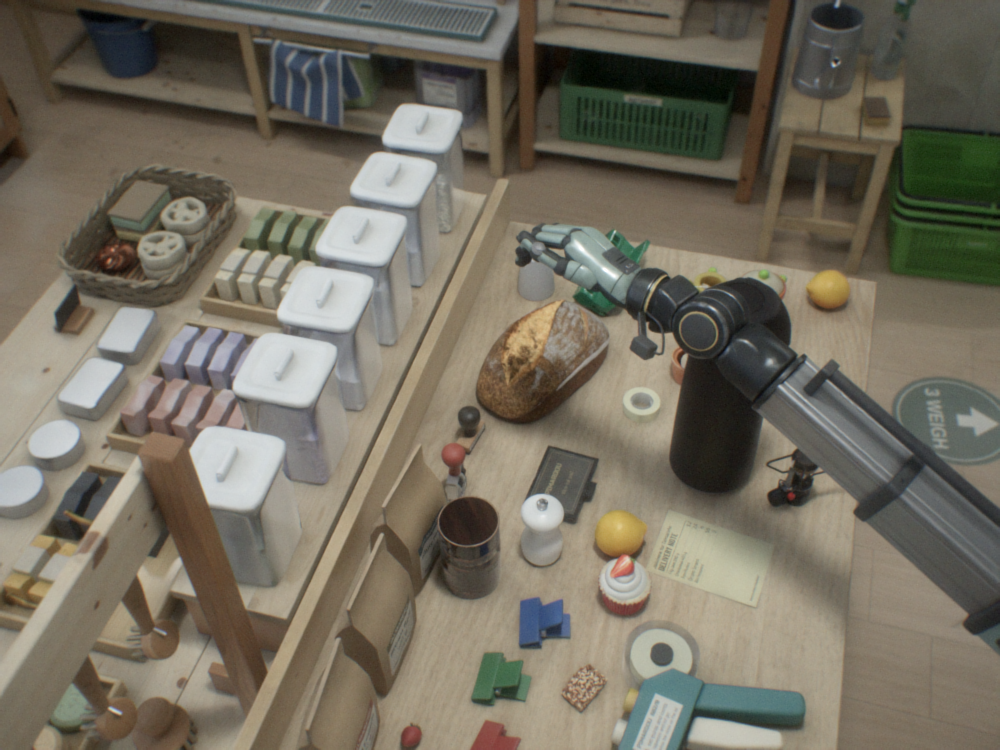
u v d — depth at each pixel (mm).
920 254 3069
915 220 2954
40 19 4174
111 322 1912
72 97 3827
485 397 1654
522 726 1339
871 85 2981
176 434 1742
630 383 1711
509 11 3280
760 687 1369
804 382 1217
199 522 1122
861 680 2321
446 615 1442
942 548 1164
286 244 2046
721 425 1442
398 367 1708
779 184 3001
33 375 1882
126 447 1753
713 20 3203
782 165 2956
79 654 1021
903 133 3107
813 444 1221
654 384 1709
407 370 1722
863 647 2372
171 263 1998
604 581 1423
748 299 1349
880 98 2887
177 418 1732
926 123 3205
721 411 1424
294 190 3465
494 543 1392
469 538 1376
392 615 1311
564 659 1397
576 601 1453
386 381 1689
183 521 1114
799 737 1326
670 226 3315
